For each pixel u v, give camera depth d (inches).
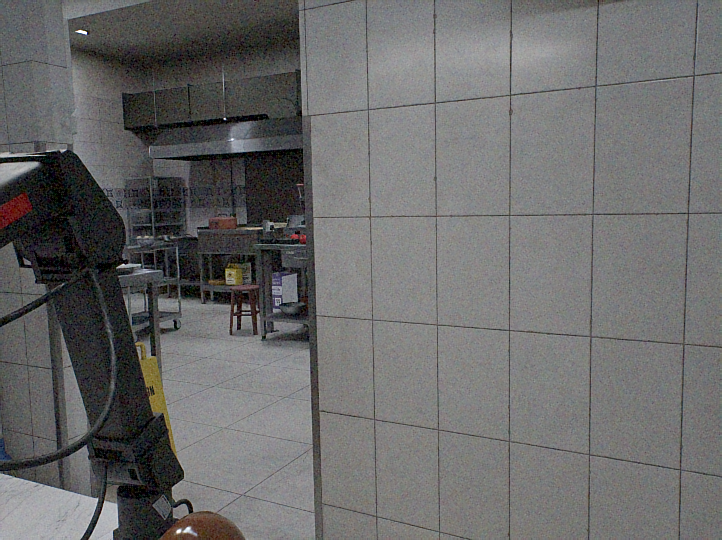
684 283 56.65
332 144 71.98
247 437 132.42
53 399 100.58
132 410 26.62
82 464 104.30
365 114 69.62
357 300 72.62
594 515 62.59
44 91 96.23
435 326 68.39
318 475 77.78
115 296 25.51
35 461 16.35
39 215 21.78
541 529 65.27
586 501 62.80
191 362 196.40
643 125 56.84
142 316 245.96
